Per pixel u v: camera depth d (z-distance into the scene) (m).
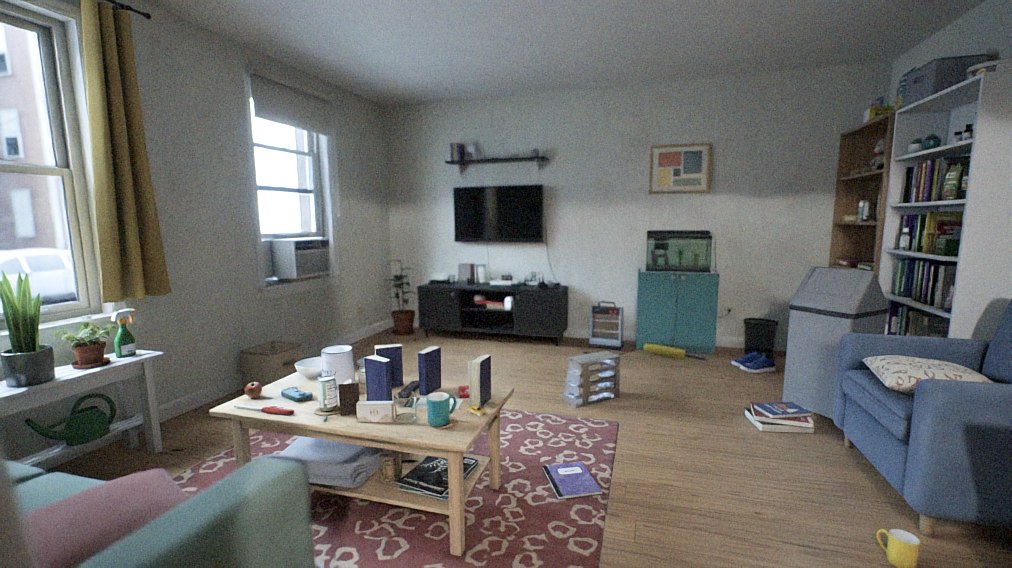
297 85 3.523
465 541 1.652
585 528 1.717
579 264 4.449
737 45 3.214
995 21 2.498
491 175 4.580
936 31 2.997
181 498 1.050
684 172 4.061
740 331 4.118
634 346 4.200
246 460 1.820
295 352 3.226
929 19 2.815
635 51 3.314
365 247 4.574
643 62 3.547
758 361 3.466
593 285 4.438
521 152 4.464
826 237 3.832
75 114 2.298
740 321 4.107
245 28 2.874
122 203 2.341
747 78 3.840
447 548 1.618
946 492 1.581
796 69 3.734
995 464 1.530
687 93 3.983
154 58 2.581
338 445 1.979
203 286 2.912
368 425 1.611
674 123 4.044
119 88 2.276
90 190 2.344
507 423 2.611
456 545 1.575
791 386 2.813
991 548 1.604
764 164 3.889
